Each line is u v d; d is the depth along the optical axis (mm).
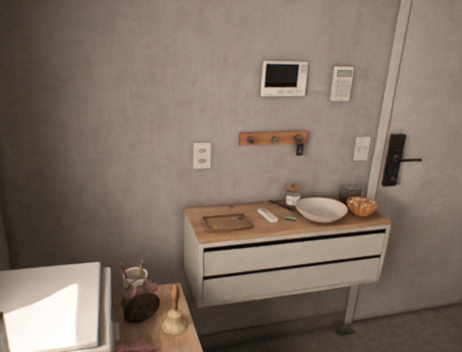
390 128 2178
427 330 2577
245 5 1749
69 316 1143
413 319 2668
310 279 1964
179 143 1881
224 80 1837
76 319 1133
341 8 1872
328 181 2185
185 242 2017
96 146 1781
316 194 2193
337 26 1897
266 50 1843
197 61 1775
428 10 1998
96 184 1839
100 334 1116
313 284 1980
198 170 1954
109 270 1397
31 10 1538
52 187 1789
